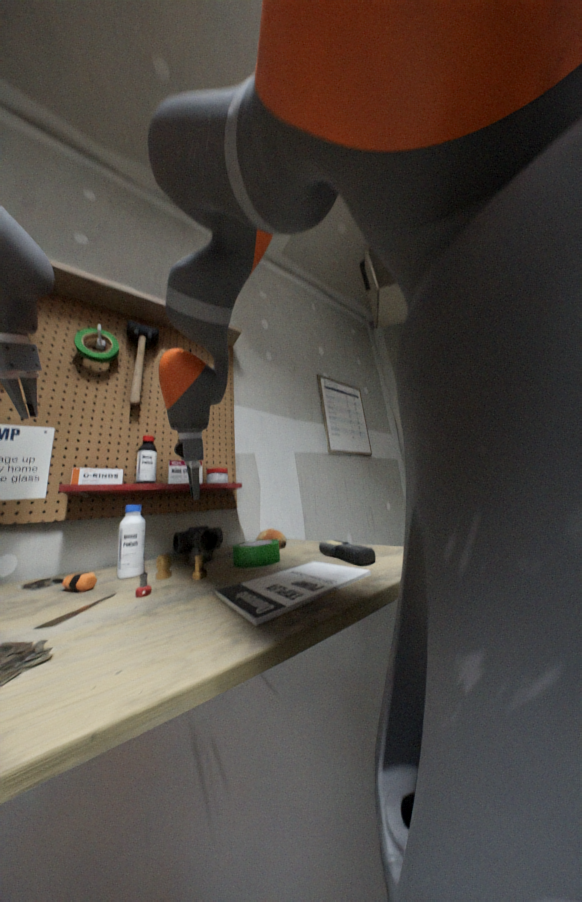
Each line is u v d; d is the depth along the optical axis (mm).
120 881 60
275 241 1324
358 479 1367
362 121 110
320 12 90
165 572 454
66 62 681
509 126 95
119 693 149
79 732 121
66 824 74
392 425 1778
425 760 52
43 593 398
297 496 1078
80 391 667
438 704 52
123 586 415
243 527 888
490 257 55
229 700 127
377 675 136
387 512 1454
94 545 614
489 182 114
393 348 1861
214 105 233
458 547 57
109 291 713
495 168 109
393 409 1833
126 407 733
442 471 68
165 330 880
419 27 78
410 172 118
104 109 783
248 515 914
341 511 1218
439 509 67
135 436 728
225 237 399
